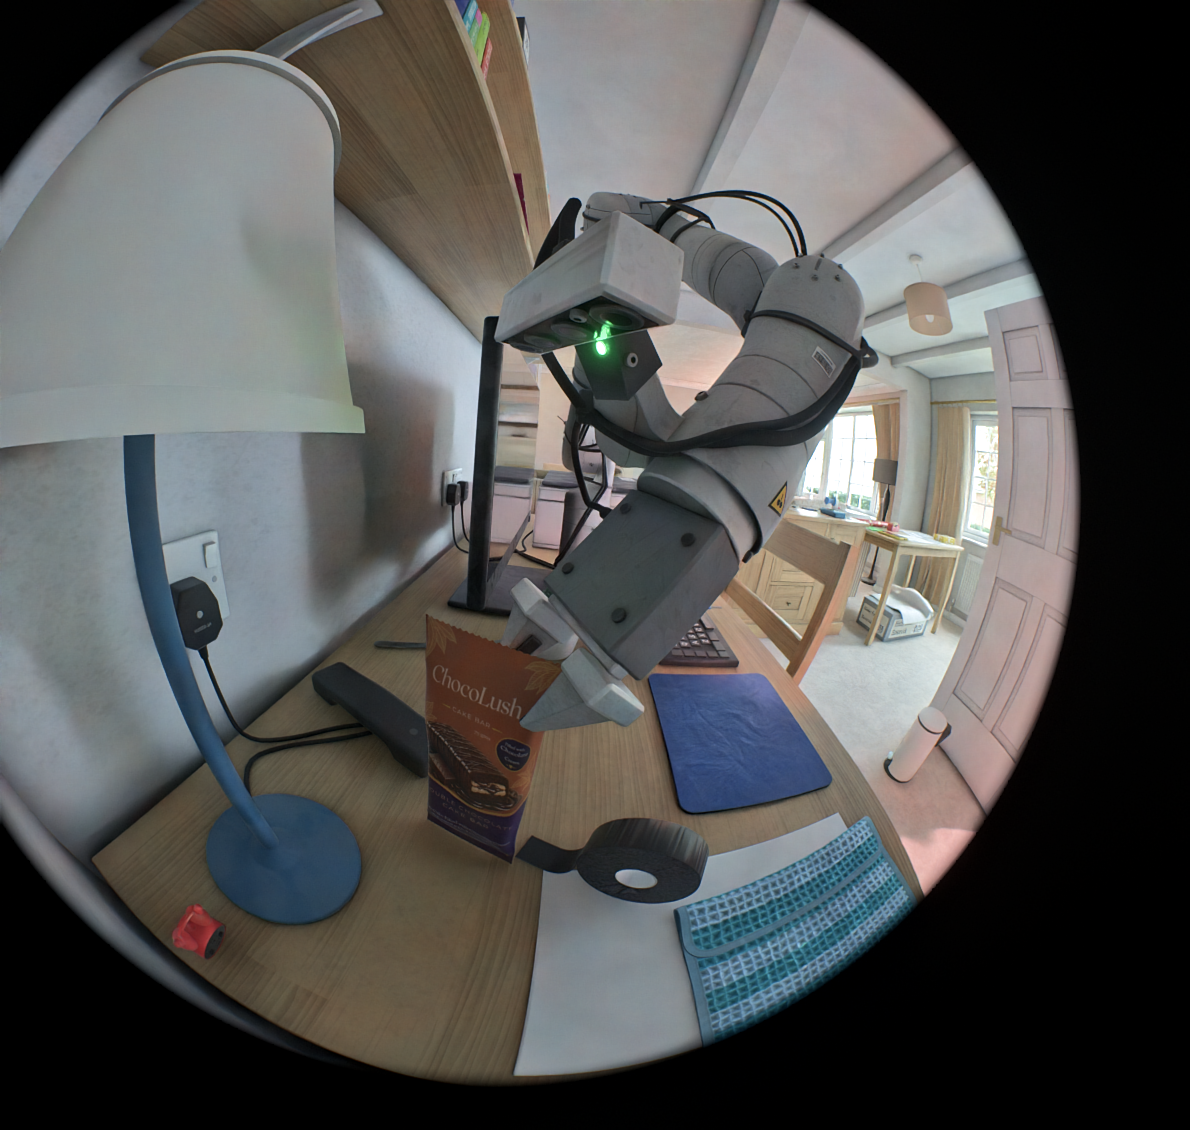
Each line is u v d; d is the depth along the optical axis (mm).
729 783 214
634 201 311
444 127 212
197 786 165
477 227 411
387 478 597
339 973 54
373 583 576
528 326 118
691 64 372
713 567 125
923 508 1806
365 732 291
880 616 1305
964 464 1152
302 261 72
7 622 55
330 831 166
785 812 158
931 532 1635
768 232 1158
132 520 86
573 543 681
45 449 94
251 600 307
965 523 1206
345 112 172
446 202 349
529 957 86
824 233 921
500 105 397
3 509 62
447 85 155
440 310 724
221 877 90
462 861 168
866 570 2705
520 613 175
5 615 54
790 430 114
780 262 1375
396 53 110
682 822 188
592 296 77
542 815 216
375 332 490
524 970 75
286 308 68
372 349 491
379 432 551
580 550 173
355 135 208
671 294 75
